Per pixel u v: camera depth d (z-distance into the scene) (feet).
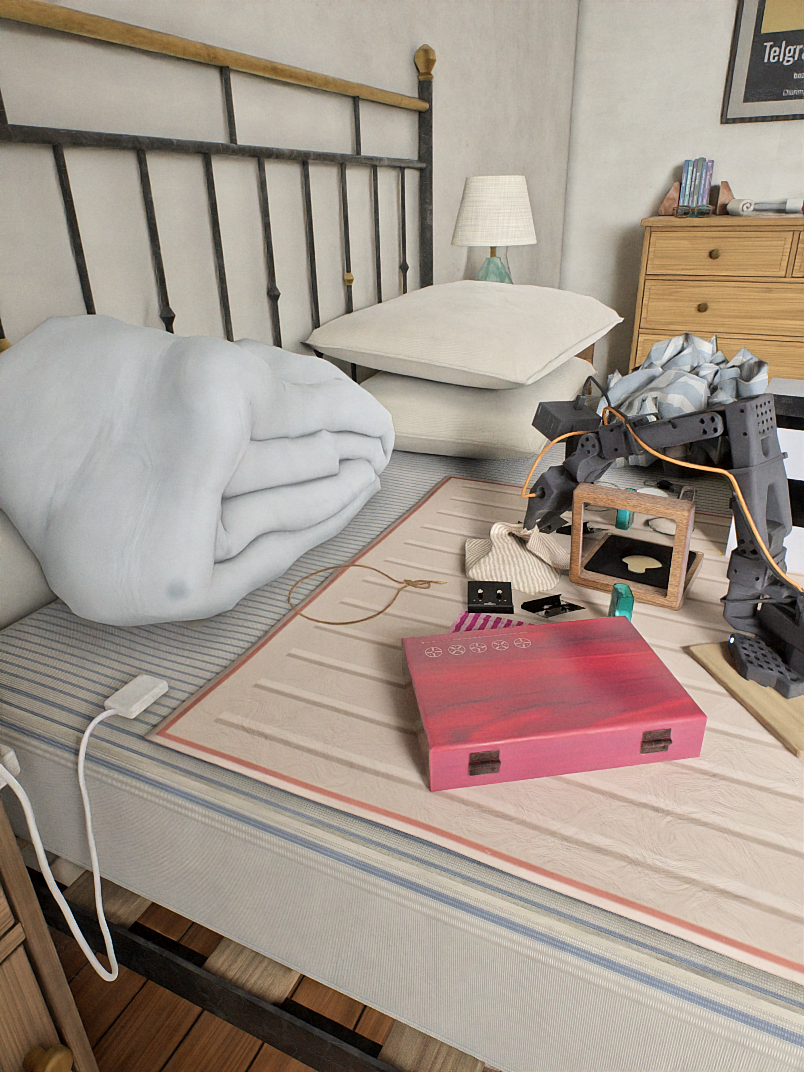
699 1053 1.465
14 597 2.967
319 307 4.681
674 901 1.518
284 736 2.012
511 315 3.923
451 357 3.692
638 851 1.636
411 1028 1.987
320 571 2.893
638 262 9.678
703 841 1.660
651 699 1.898
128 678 2.300
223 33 3.504
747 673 2.154
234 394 2.220
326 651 2.391
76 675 2.313
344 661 2.341
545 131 8.423
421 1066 1.899
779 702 2.067
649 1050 1.527
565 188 9.635
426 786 1.830
